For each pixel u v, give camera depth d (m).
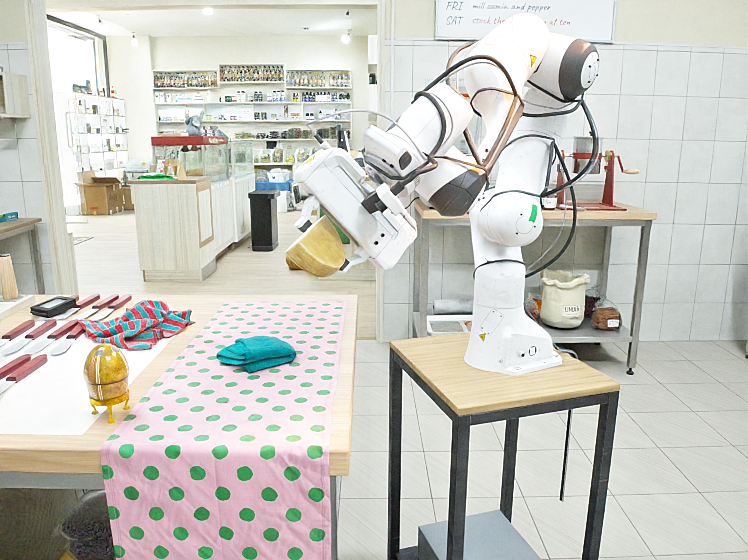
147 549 0.812
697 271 3.682
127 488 0.791
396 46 3.346
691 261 3.666
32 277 3.630
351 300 1.509
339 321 1.335
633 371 3.292
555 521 1.995
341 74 11.668
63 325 1.256
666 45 3.359
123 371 0.852
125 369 0.857
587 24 3.323
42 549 1.367
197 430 0.835
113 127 11.071
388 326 3.737
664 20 3.328
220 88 11.667
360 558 1.819
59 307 1.353
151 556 0.815
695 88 3.419
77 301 1.486
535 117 1.155
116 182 10.245
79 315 1.354
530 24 1.041
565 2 3.294
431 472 2.298
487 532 1.557
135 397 0.940
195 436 0.817
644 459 2.380
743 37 3.353
